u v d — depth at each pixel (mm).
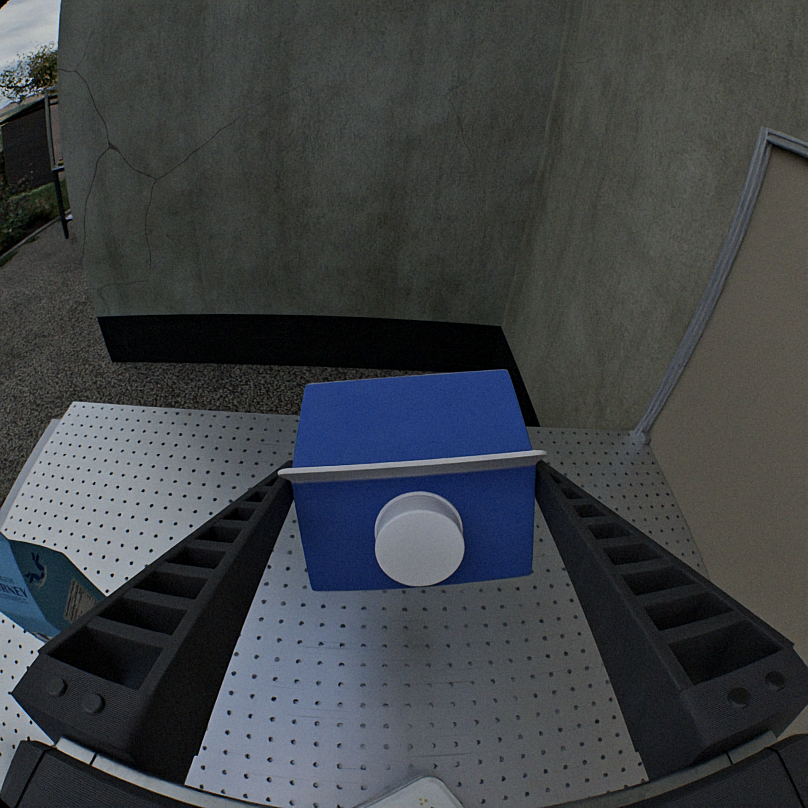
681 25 548
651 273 861
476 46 1176
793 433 409
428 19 1099
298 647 439
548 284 1466
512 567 145
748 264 488
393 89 1289
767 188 418
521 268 1745
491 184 1564
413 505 130
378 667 433
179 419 688
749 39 385
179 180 1431
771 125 425
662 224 799
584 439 759
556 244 1386
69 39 856
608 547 92
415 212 1636
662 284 822
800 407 398
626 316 976
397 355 2114
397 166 1501
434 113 1361
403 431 149
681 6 518
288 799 297
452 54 1199
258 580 103
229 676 396
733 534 504
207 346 1995
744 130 493
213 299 1827
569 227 1278
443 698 410
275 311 1902
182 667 59
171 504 559
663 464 710
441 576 130
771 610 392
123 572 463
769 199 419
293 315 1923
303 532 141
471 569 145
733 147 534
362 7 1053
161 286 1746
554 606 509
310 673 417
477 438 145
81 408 672
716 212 621
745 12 357
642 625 64
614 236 1010
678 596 71
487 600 512
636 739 55
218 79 1177
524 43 1160
